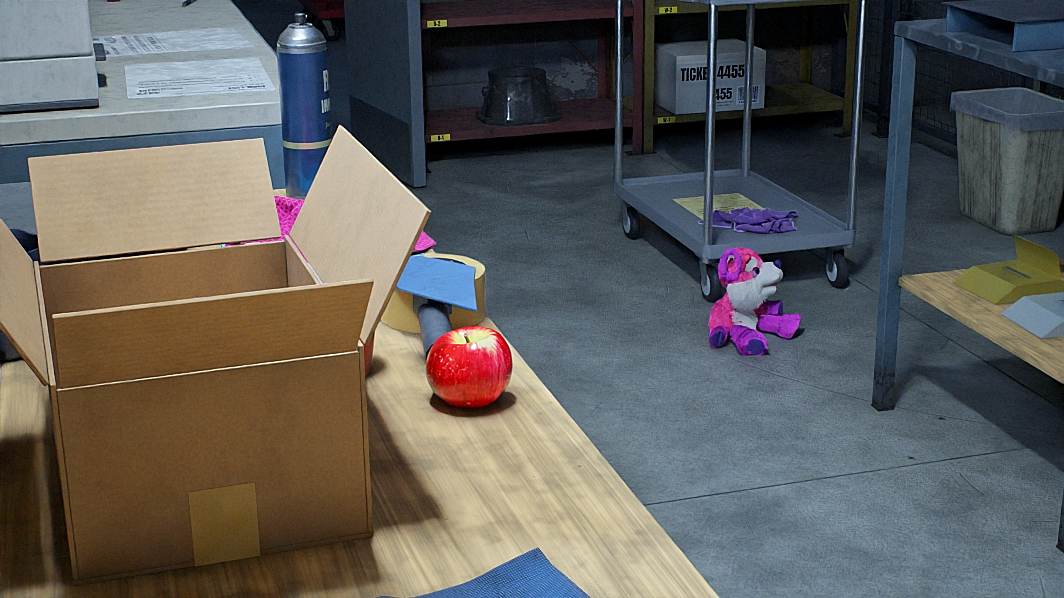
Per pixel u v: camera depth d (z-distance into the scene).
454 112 5.999
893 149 3.397
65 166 1.395
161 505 1.134
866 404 3.625
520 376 1.503
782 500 3.164
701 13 6.248
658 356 3.930
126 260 1.371
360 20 5.673
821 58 6.462
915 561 2.920
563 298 4.358
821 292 4.381
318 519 1.178
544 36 6.088
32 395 1.472
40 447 1.360
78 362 1.053
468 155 5.934
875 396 3.594
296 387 1.140
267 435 1.144
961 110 4.978
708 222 4.208
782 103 6.084
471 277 1.617
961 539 2.999
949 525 3.054
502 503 1.248
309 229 1.365
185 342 1.066
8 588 1.129
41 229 1.364
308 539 1.180
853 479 3.252
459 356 1.398
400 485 1.281
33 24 2.193
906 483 3.231
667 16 6.210
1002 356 3.902
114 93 2.355
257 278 1.415
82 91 2.240
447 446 1.353
